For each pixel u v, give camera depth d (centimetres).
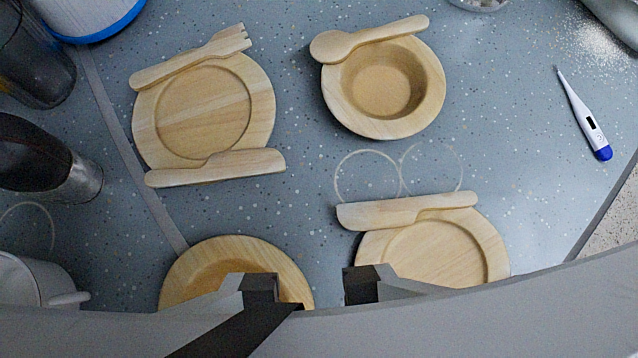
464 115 38.0
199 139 28.0
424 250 29.3
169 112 28.1
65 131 23.9
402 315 5.5
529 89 42.1
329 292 25.7
